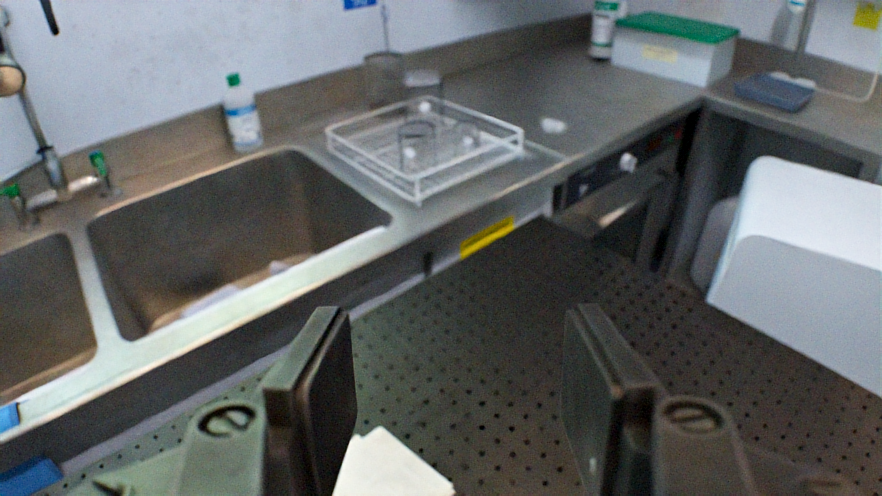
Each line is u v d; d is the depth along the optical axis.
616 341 0.094
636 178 1.374
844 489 0.058
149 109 1.050
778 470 0.065
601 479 0.084
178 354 0.630
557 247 0.880
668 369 0.644
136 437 0.668
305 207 1.235
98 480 0.064
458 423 0.594
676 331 0.701
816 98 1.377
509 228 1.061
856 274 0.773
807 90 1.378
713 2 1.631
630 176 1.343
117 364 0.613
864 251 0.788
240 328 0.680
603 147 1.120
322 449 0.090
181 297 1.136
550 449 0.558
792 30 1.465
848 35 1.335
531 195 1.009
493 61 1.665
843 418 0.552
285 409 0.081
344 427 0.109
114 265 0.990
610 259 0.846
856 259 0.771
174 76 1.056
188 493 0.058
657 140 1.353
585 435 0.097
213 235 1.133
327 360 0.097
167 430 0.586
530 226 0.937
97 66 0.940
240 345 0.692
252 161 1.127
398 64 1.223
